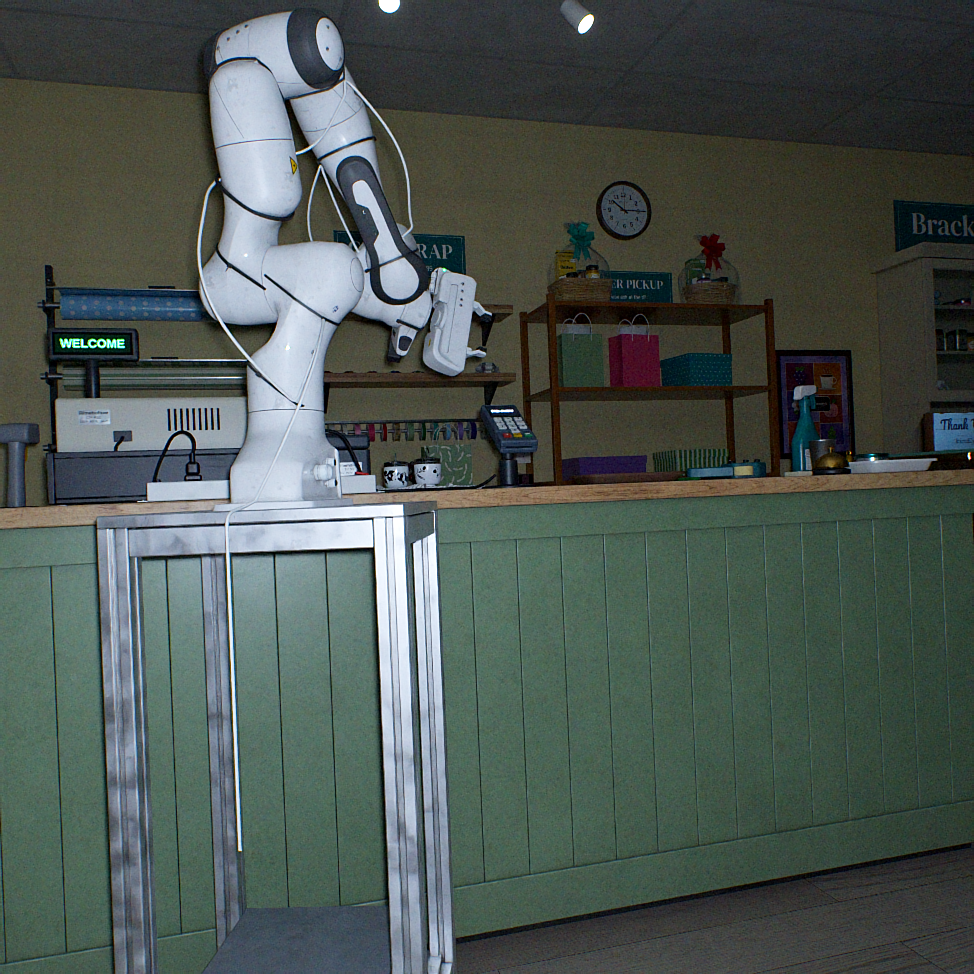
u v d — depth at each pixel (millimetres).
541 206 4177
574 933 1810
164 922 1607
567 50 3519
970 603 2119
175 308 3545
